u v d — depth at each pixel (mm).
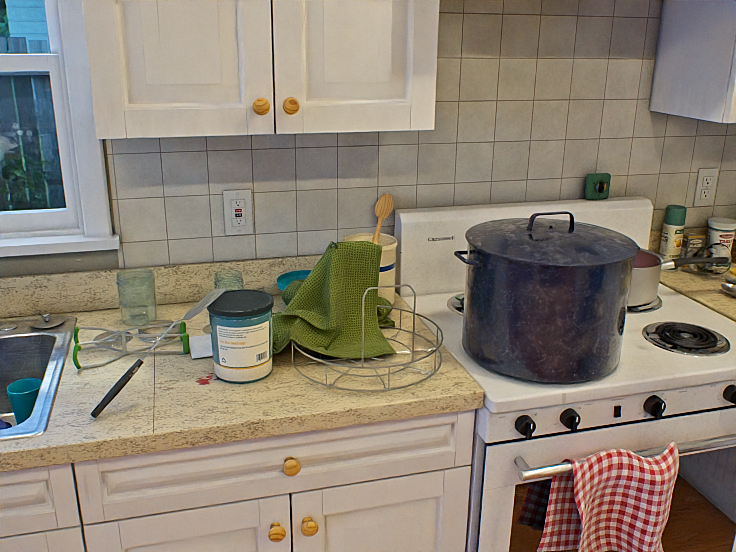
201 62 1350
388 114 1480
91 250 1663
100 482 1249
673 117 2019
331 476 1376
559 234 1423
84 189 1648
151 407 1297
